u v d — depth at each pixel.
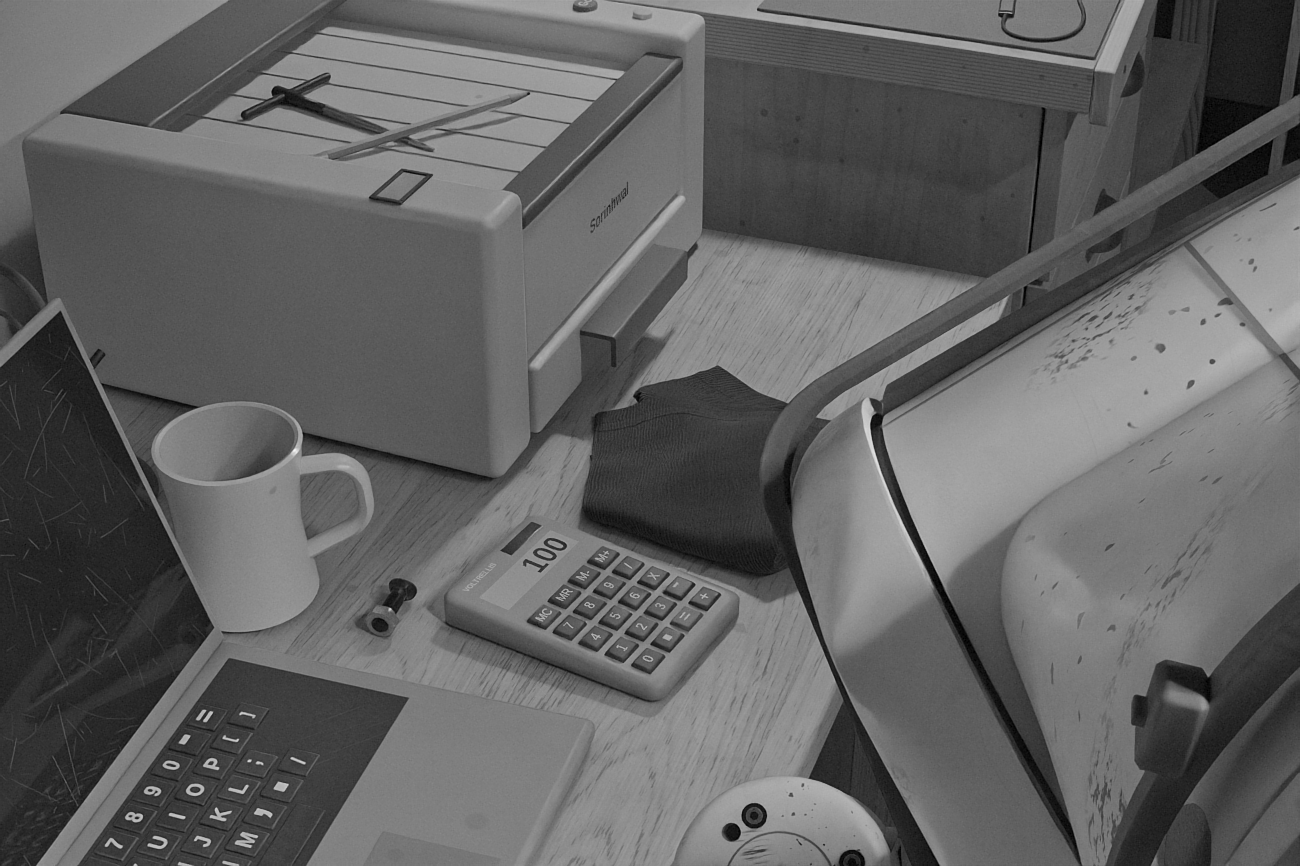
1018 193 1.557
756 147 1.617
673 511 1.233
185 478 1.103
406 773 1.040
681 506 1.236
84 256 1.318
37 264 1.449
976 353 0.265
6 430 0.983
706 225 1.672
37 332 1.012
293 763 1.043
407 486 1.285
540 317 1.287
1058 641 0.196
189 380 1.339
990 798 0.218
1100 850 0.169
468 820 1.011
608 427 1.334
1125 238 2.214
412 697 1.090
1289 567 0.150
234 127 1.361
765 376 1.395
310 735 1.064
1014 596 0.219
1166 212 3.203
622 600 1.160
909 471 0.245
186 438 1.160
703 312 1.468
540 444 1.325
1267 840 0.137
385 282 1.230
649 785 1.056
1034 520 0.226
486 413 1.253
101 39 1.468
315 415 1.311
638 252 1.415
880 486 0.240
